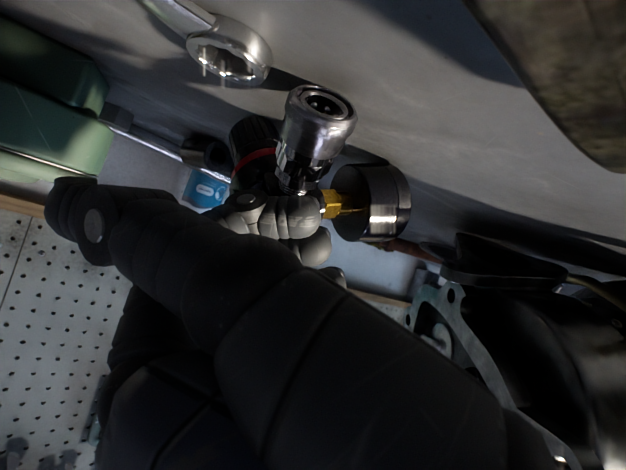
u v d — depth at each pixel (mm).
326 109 114
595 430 130
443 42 69
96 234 60
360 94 109
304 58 98
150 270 54
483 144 110
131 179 516
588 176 101
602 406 133
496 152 112
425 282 1009
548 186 122
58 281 456
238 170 143
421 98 97
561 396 145
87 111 182
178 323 65
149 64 145
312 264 115
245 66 110
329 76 104
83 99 168
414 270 1045
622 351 150
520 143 99
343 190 171
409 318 283
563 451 119
